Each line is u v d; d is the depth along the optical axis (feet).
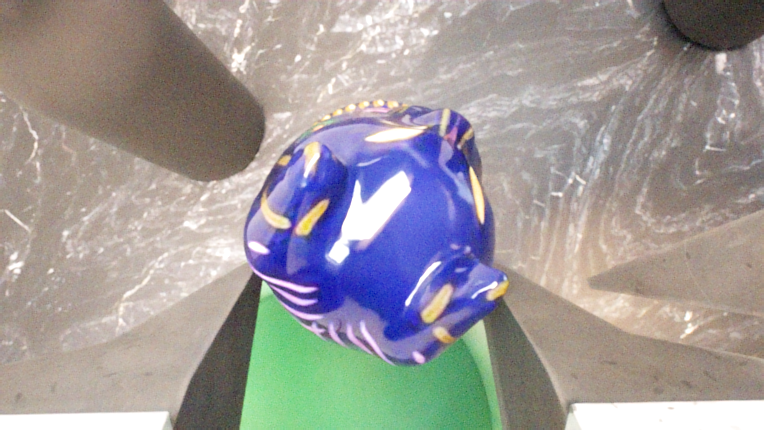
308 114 1.261
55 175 1.294
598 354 0.282
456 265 0.321
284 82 1.274
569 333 0.305
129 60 0.725
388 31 1.267
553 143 1.209
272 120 1.266
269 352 0.996
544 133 1.213
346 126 0.352
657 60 1.210
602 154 1.198
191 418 0.263
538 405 0.282
